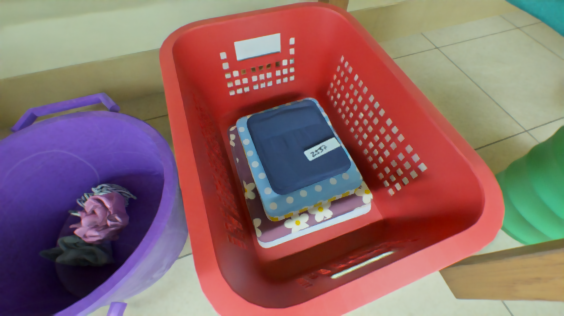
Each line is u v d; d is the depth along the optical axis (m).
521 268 0.246
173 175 0.278
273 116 0.356
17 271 0.300
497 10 0.725
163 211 0.256
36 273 0.320
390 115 0.316
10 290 0.276
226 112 0.468
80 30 0.400
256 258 0.337
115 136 0.348
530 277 0.240
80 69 0.444
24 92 0.443
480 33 0.693
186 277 0.358
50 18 0.374
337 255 0.345
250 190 0.361
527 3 0.278
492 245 0.392
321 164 0.317
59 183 0.362
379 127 0.341
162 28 0.442
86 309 0.211
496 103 0.554
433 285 0.360
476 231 0.202
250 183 0.366
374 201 0.386
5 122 0.476
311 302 0.173
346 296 0.175
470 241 0.197
